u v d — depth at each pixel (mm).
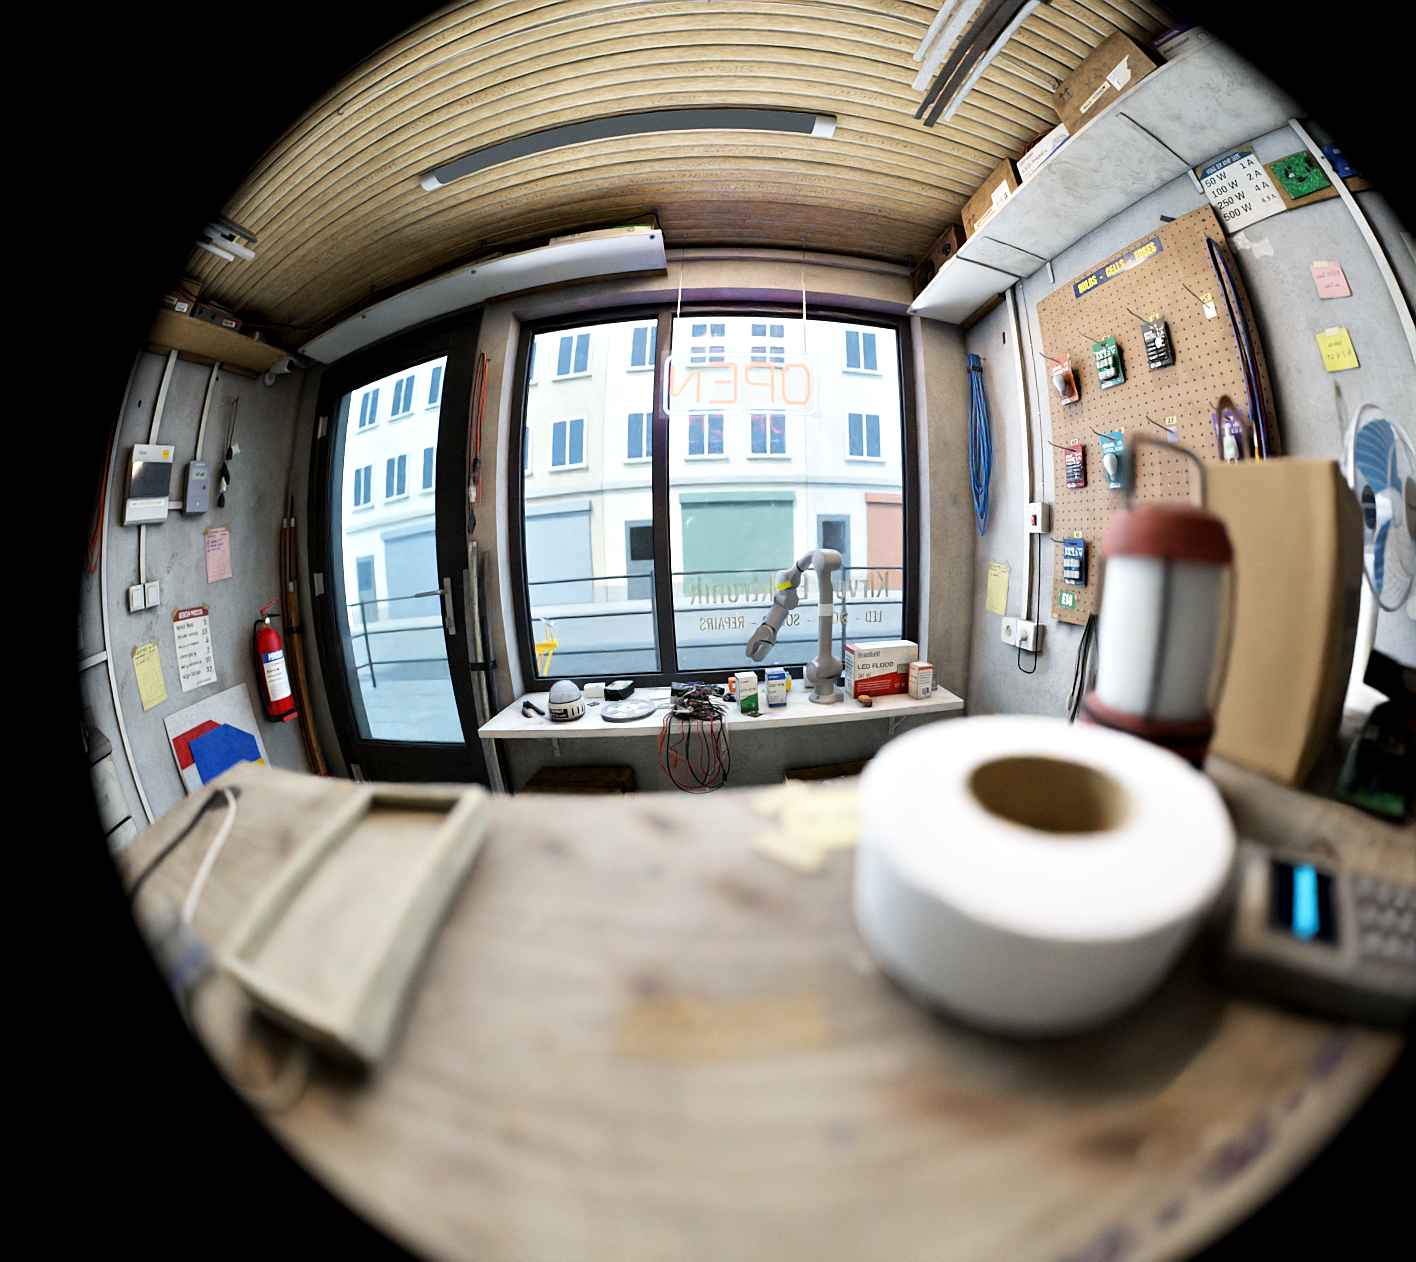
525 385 1269
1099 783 167
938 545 1575
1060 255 815
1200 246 387
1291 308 270
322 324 702
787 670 1660
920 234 1117
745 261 1229
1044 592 1217
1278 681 192
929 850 126
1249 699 218
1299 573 169
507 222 768
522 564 1405
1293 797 161
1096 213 586
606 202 835
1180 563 181
